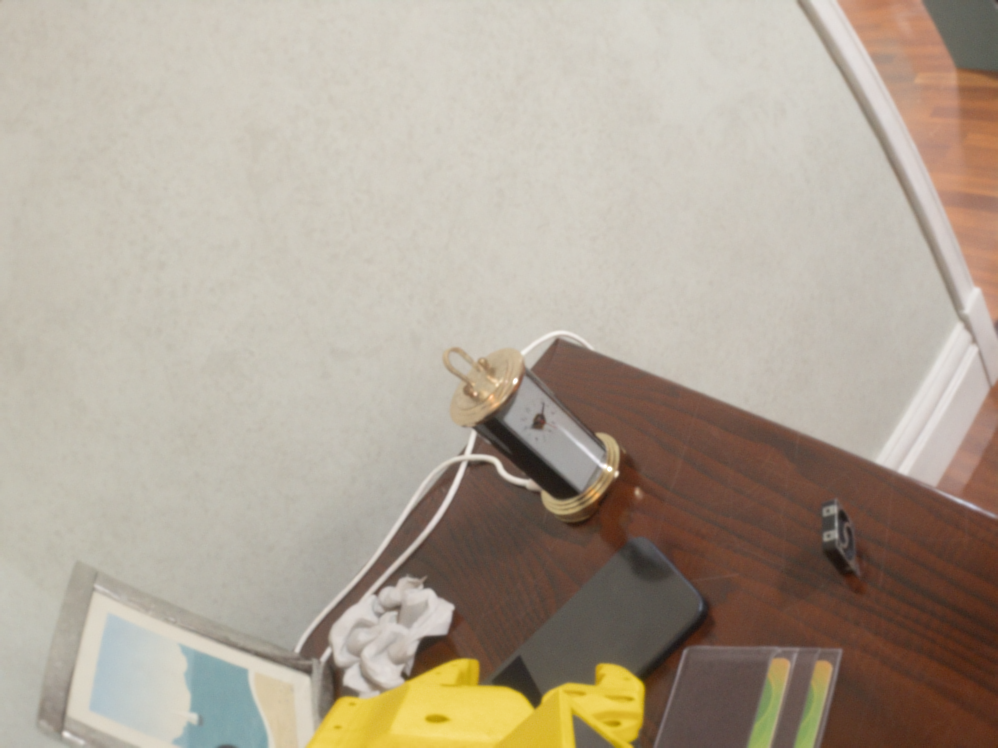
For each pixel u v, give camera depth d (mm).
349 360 689
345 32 614
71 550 612
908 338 1036
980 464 1096
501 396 383
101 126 546
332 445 701
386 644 459
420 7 635
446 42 654
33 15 484
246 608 700
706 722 287
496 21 668
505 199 716
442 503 554
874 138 915
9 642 484
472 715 128
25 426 572
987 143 1512
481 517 509
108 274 579
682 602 335
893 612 263
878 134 917
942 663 231
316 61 610
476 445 575
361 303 681
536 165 721
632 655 334
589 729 106
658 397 461
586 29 707
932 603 252
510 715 129
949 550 261
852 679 257
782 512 339
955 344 1092
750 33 791
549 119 715
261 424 667
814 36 833
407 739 119
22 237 537
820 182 885
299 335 664
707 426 414
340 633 476
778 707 268
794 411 954
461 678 198
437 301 711
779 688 273
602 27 714
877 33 2203
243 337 642
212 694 414
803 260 900
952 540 262
